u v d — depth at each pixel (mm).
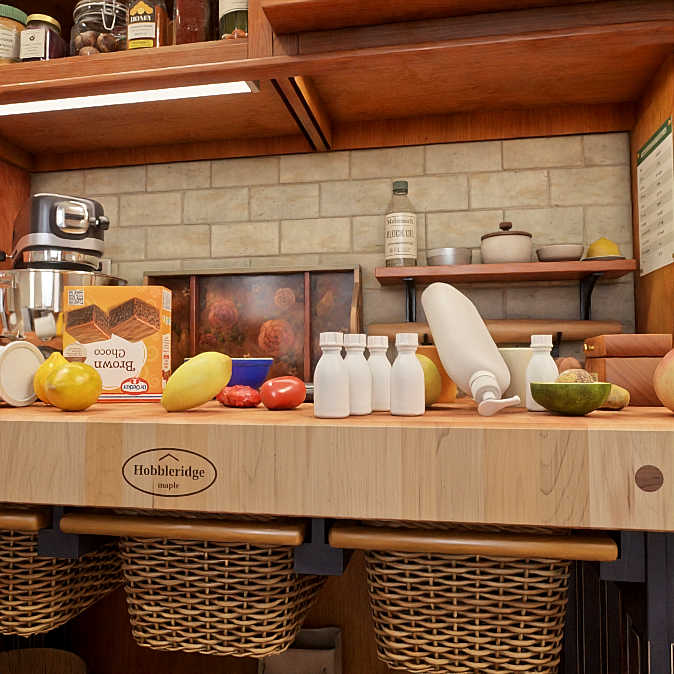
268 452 617
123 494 644
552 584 630
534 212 1146
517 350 778
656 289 995
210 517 692
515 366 777
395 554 656
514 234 1052
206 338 1240
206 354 722
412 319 1166
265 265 1240
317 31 854
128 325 908
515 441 573
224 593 693
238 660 1215
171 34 1002
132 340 907
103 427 652
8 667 961
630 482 552
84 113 1123
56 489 659
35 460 666
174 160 1281
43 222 966
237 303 1231
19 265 1133
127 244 1300
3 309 951
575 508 560
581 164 1135
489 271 1046
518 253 1049
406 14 812
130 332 907
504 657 664
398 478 591
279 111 1119
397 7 796
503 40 789
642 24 758
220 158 1265
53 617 768
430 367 731
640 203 1066
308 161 1232
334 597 1185
